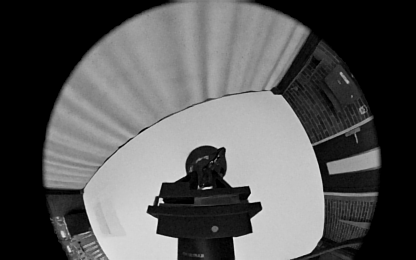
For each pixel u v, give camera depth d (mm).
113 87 111
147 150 353
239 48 146
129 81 134
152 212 70
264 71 258
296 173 344
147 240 303
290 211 323
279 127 371
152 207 73
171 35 63
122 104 187
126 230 304
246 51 157
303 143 364
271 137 363
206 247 58
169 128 364
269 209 326
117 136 288
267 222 319
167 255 296
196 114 372
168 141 357
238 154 352
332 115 378
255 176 342
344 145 375
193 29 61
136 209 321
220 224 68
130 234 302
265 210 326
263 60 197
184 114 373
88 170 273
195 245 59
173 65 162
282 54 138
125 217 314
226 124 367
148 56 97
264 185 338
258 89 386
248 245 307
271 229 315
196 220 71
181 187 88
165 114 360
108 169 341
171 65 159
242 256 299
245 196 88
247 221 68
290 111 388
